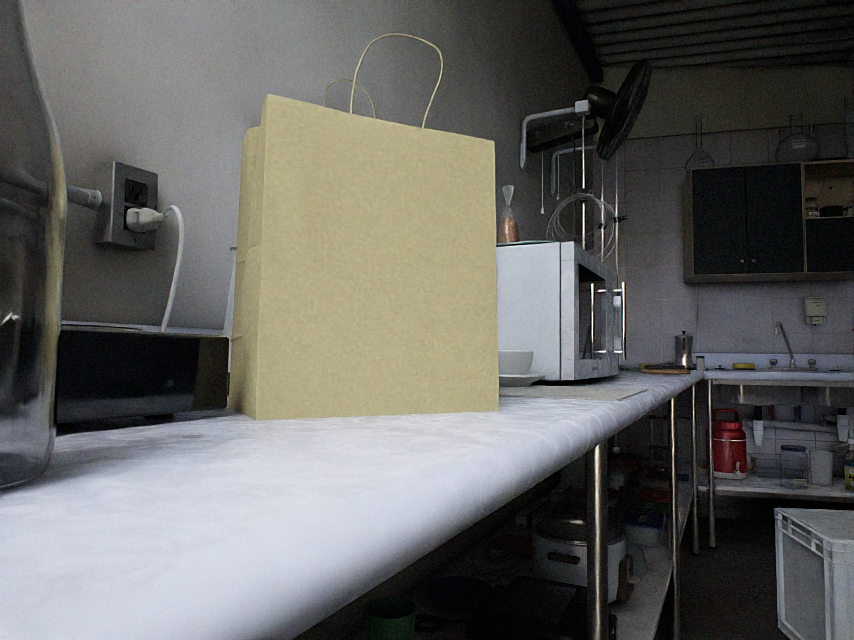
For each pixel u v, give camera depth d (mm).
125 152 863
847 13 3012
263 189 548
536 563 1555
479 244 650
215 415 562
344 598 212
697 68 3749
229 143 1044
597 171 3872
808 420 3474
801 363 3486
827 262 3219
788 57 3533
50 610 135
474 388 632
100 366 439
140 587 151
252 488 257
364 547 222
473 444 395
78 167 800
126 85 867
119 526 199
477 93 2091
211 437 413
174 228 937
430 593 1526
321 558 201
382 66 1515
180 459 326
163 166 921
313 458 334
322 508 227
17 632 125
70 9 794
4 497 236
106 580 151
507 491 362
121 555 170
